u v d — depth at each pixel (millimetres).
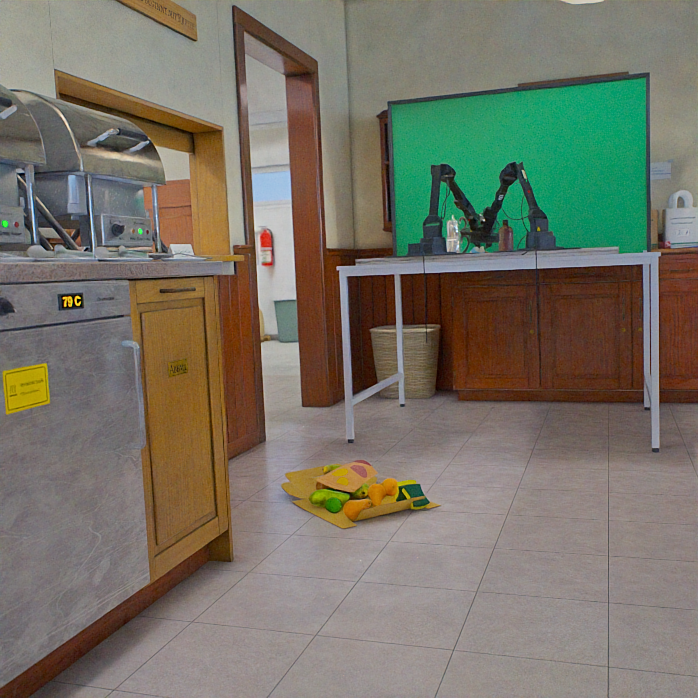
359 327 5632
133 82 3008
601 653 1732
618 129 4373
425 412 4680
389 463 3496
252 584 2201
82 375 1678
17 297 1496
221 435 2327
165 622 1983
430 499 2930
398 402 5067
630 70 4940
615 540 2422
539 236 3642
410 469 3377
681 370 4552
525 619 1913
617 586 2082
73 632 1641
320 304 4936
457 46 5246
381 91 5433
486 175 4623
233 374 3741
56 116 1911
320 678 1678
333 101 5203
